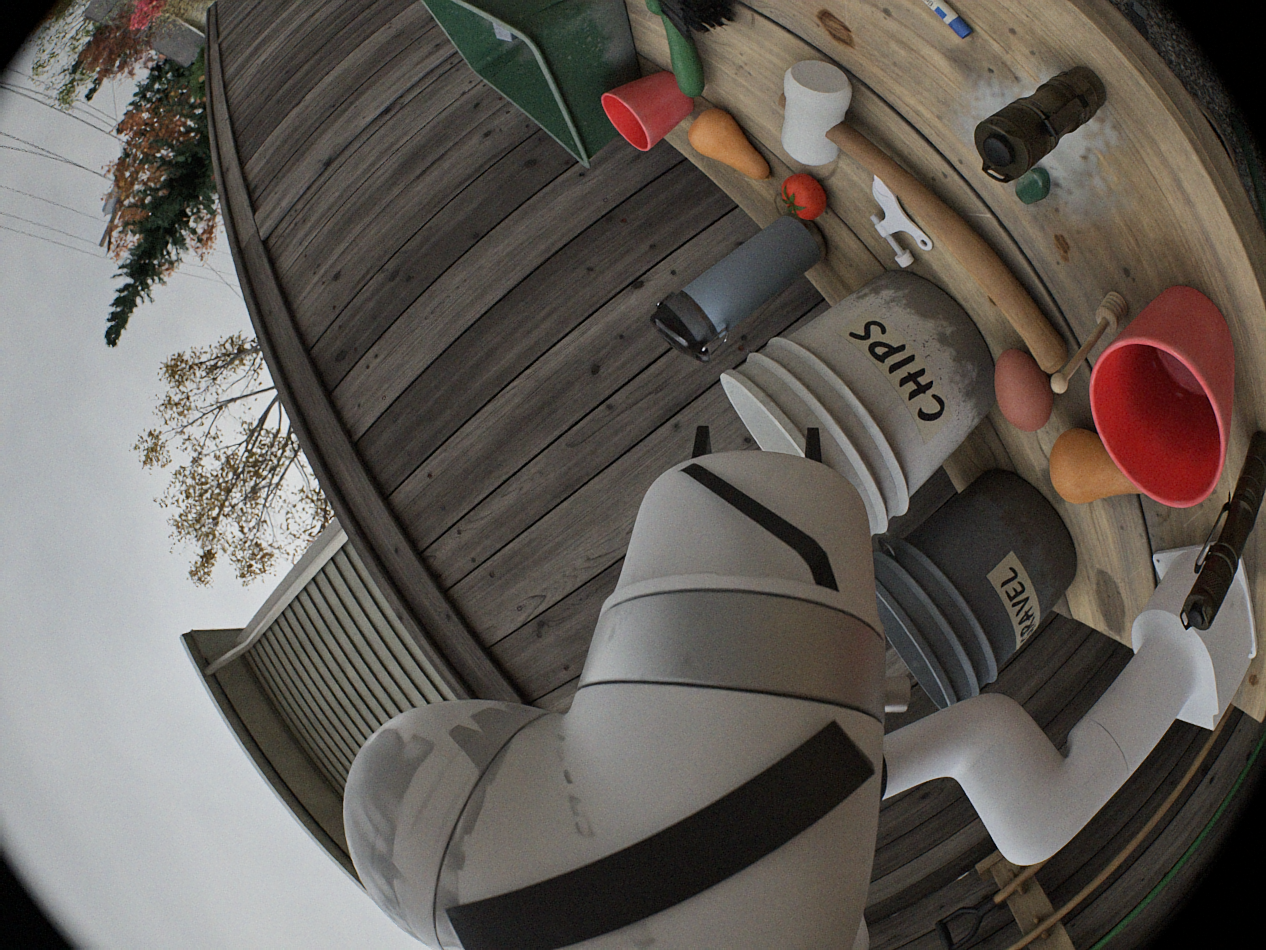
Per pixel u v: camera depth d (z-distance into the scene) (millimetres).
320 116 921
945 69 162
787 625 78
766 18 256
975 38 118
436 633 844
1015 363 279
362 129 876
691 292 534
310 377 893
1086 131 98
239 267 944
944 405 353
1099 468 215
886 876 675
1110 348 125
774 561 101
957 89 168
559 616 808
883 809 688
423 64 825
